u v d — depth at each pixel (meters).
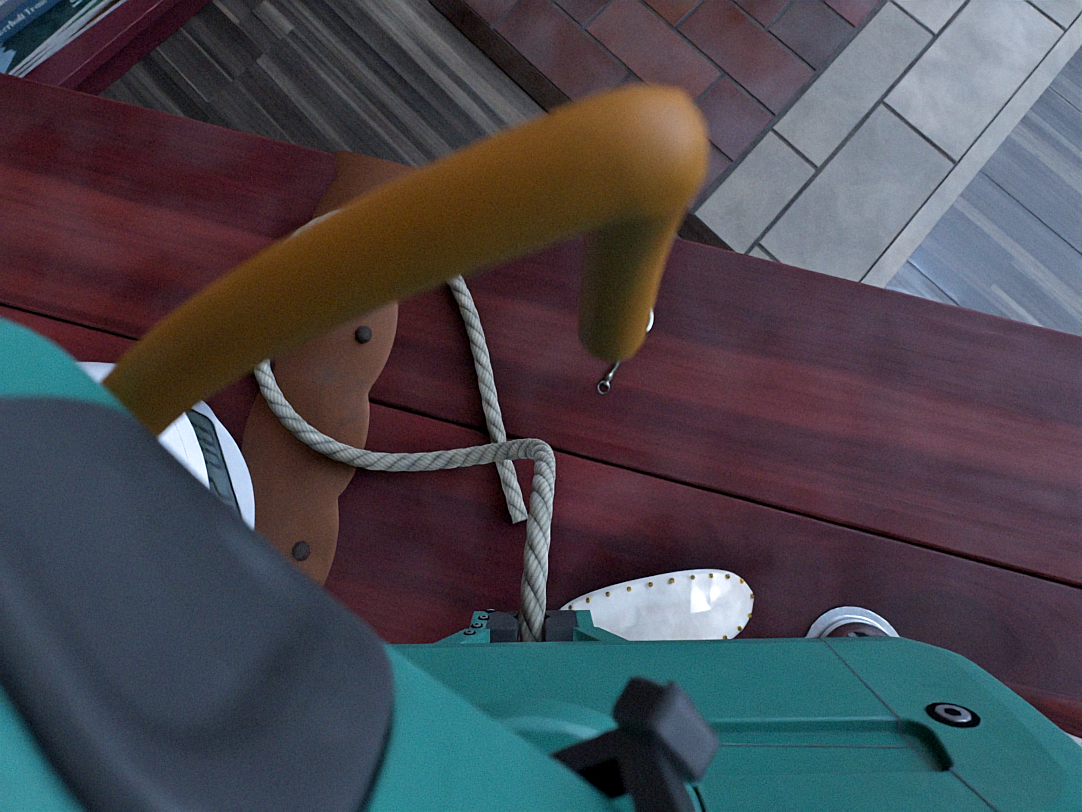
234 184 0.341
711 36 0.967
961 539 0.304
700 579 0.274
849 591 0.298
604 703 0.120
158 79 0.954
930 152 0.928
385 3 0.988
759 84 0.950
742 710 0.116
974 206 0.923
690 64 0.956
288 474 0.306
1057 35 0.974
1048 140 0.948
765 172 0.918
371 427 0.313
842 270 0.886
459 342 0.323
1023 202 0.925
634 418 0.315
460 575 0.298
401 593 0.296
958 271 0.900
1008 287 0.896
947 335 0.327
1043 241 0.912
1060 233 0.915
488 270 0.332
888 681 0.126
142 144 0.345
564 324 0.326
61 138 0.346
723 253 0.335
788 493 0.308
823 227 0.900
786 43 0.966
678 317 0.327
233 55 0.964
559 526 0.303
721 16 0.976
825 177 0.917
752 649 0.141
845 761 0.105
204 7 0.983
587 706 0.119
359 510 0.304
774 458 0.312
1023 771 0.096
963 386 0.321
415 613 0.294
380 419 0.314
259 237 0.334
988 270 0.901
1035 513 0.307
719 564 0.300
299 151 0.345
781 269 0.334
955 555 0.308
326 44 0.970
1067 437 0.316
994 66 0.961
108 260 0.330
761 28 0.974
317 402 0.314
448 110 0.948
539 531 0.200
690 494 0.307
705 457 0.311
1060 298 0.893
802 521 0.305
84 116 0.349
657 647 0.143
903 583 0.299
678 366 0.321
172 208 0.337
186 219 0.336
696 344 0.324
